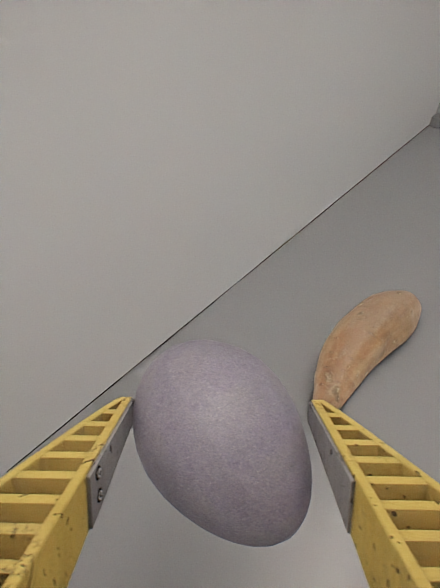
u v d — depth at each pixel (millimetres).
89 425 132
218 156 379
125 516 349
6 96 226
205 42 306
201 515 136
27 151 249
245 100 369
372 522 92
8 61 218
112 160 297
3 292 284
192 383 137
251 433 132
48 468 113
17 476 103
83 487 103
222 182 402
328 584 313
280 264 543
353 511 105
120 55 262
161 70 290
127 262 360
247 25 328
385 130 636
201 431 130
